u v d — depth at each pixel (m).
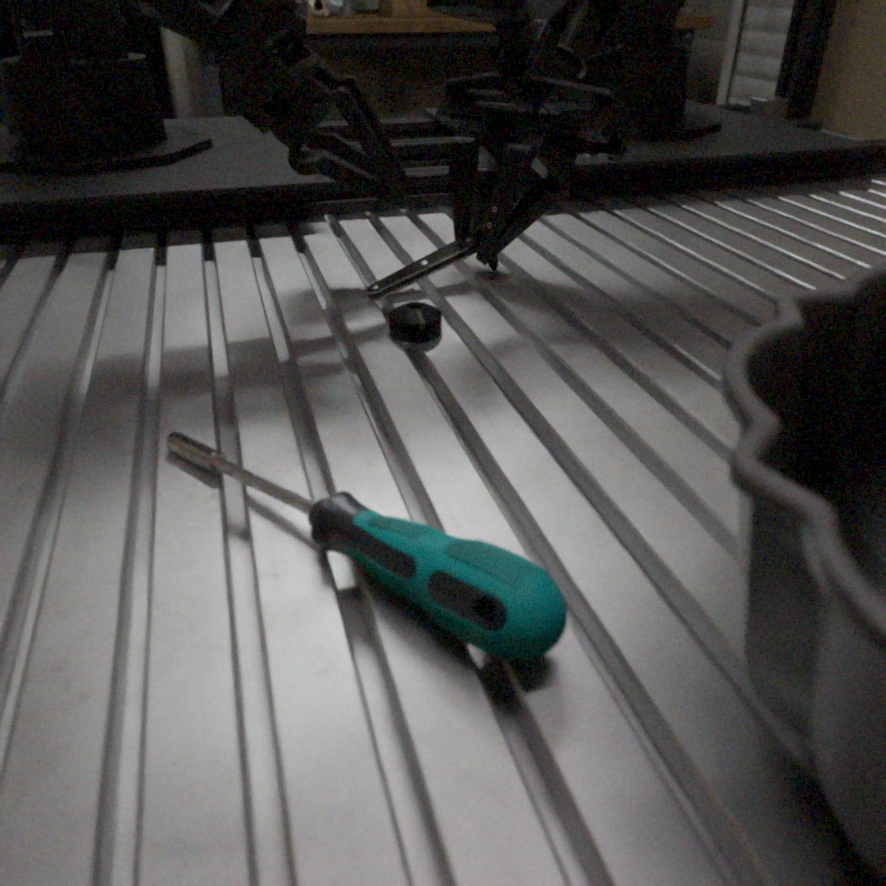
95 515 0.297
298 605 0.254
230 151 0.738
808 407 0.249
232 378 0.399
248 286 0.518
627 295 0.505
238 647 0.254
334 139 0.510
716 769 0.202
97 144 0.680
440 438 0.347
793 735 0.215
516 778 0.199
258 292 0.509
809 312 0.235
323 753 0.206
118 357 0.421
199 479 0.318
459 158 0.517
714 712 0.217
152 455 0.357
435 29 2.448
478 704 0.220
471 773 0.201
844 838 0.186
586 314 0.476
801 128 0.857
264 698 0.236
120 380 0.397
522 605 0.215
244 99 0.401
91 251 0.585
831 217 0.676
